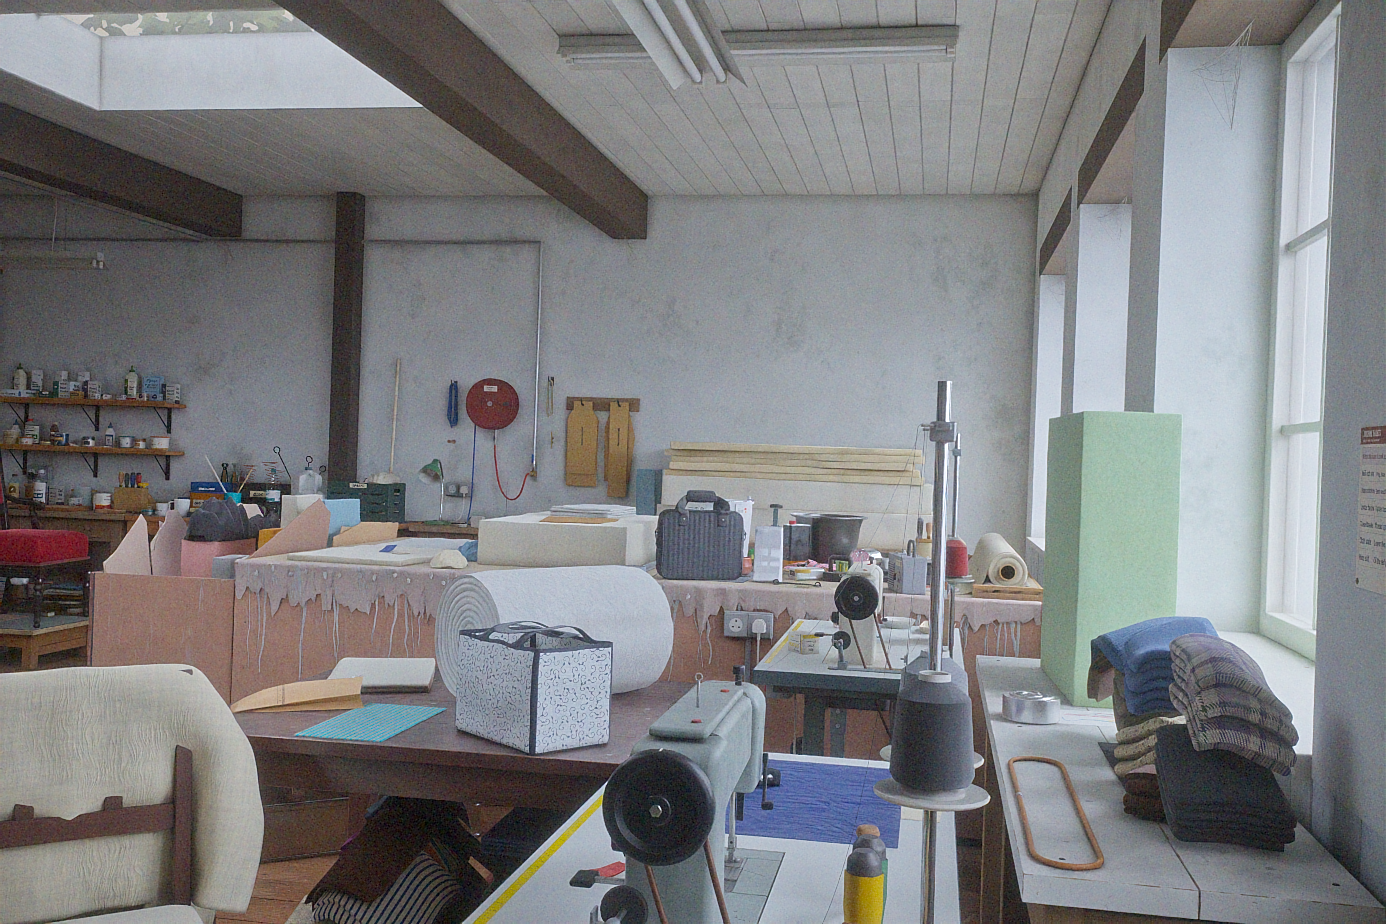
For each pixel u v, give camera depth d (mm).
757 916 1641
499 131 5593
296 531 5637
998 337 7883
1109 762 2207
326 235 8681
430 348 8546
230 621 5166
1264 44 3321
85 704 2466
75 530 8271
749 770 1811
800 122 6354
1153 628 2089
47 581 8858
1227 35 3261
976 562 5613
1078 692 2719
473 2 4810
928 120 6242
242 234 8791
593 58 5189
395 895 2969
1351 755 1728
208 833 2536
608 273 8328
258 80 6493
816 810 2138
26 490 8922
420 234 8560
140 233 8928
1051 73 5439
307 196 8706
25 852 2424
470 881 3360
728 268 8186
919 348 7969
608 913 1444
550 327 8397
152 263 8911
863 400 8030
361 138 7013
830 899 1714
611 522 5483
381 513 8237
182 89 6568
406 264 8578
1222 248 3346
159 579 5222
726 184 7863
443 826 3385
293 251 8723
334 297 8519
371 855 2991
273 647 5095
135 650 5241
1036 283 7721
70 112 6700
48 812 2431
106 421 8973
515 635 2987
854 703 3668
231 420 8804
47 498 8915
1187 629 2058
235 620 5125
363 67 6392
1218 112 3348
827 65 5424
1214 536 3348
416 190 8389
